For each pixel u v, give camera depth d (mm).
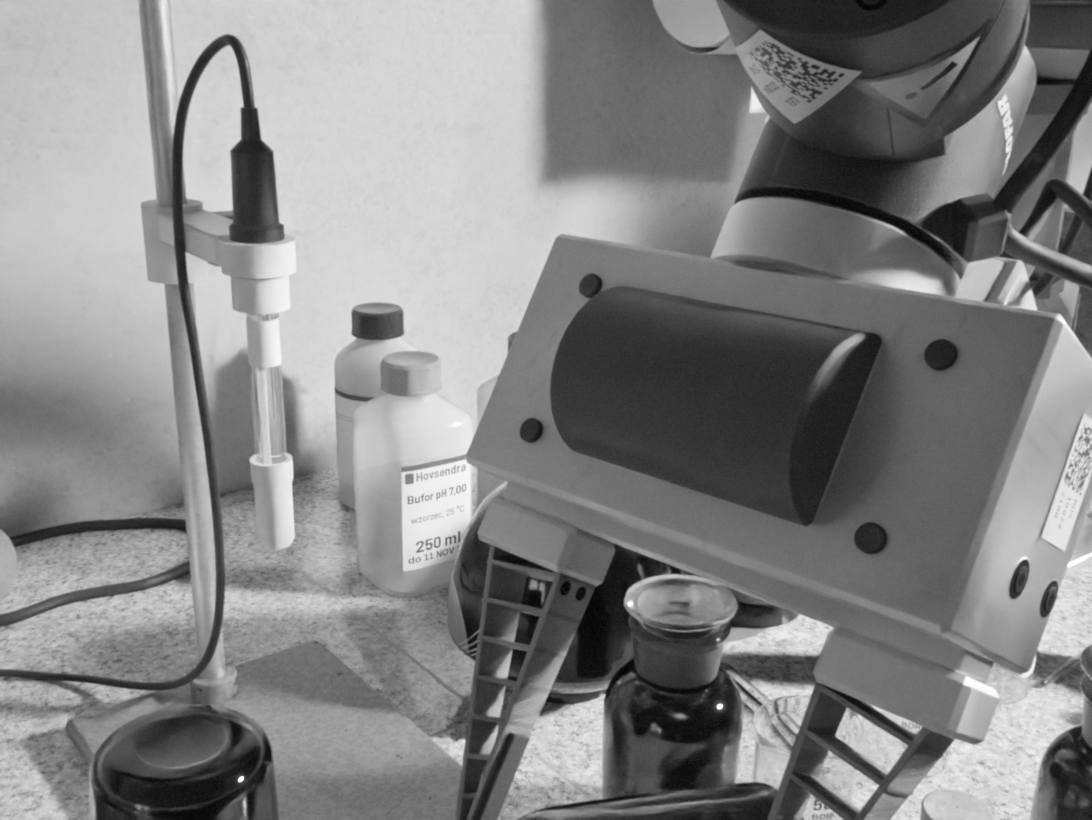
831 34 203
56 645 635
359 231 848
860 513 227
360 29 804
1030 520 228
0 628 650
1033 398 215
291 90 786
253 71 766
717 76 1023
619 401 250
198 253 450
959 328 227
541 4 889
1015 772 552
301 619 670
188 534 539
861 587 223
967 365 224
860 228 251
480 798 287
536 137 922
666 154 1013
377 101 827
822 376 222
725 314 246
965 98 230
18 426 738
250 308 431
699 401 236
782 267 256
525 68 897
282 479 459
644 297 261
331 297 850
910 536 220
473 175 896
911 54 208
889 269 251
